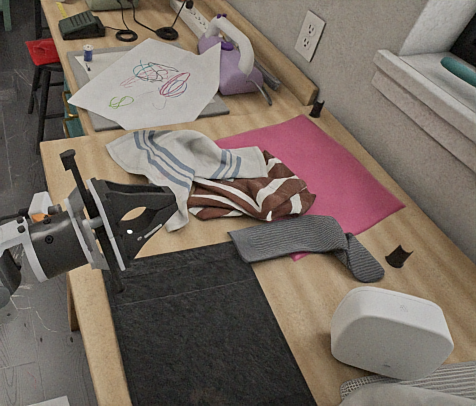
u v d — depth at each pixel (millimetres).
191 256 649
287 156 829
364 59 849
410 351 463
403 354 470
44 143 835
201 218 703
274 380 508
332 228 671
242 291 605
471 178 656
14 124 2097
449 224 704
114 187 405
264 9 1175
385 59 765
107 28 1304
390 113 803
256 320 570
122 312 578
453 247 669
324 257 653
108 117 958
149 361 527
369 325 466
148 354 534
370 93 848
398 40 758
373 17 807
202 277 622
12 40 2718
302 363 527
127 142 825
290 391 497
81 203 387
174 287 609
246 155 813
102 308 586
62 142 839
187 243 672
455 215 691
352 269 621
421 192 754
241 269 633
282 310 585
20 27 2854
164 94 1032
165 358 530
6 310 376
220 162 782
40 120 1849
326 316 577
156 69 1114
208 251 657
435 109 676
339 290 608
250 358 530
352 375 514
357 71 874
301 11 1022
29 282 1468
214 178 754
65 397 777
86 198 385
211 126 891
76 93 1026
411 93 735
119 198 384
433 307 460
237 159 774
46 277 384
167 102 1008
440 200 716
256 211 683
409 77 718
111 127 942
